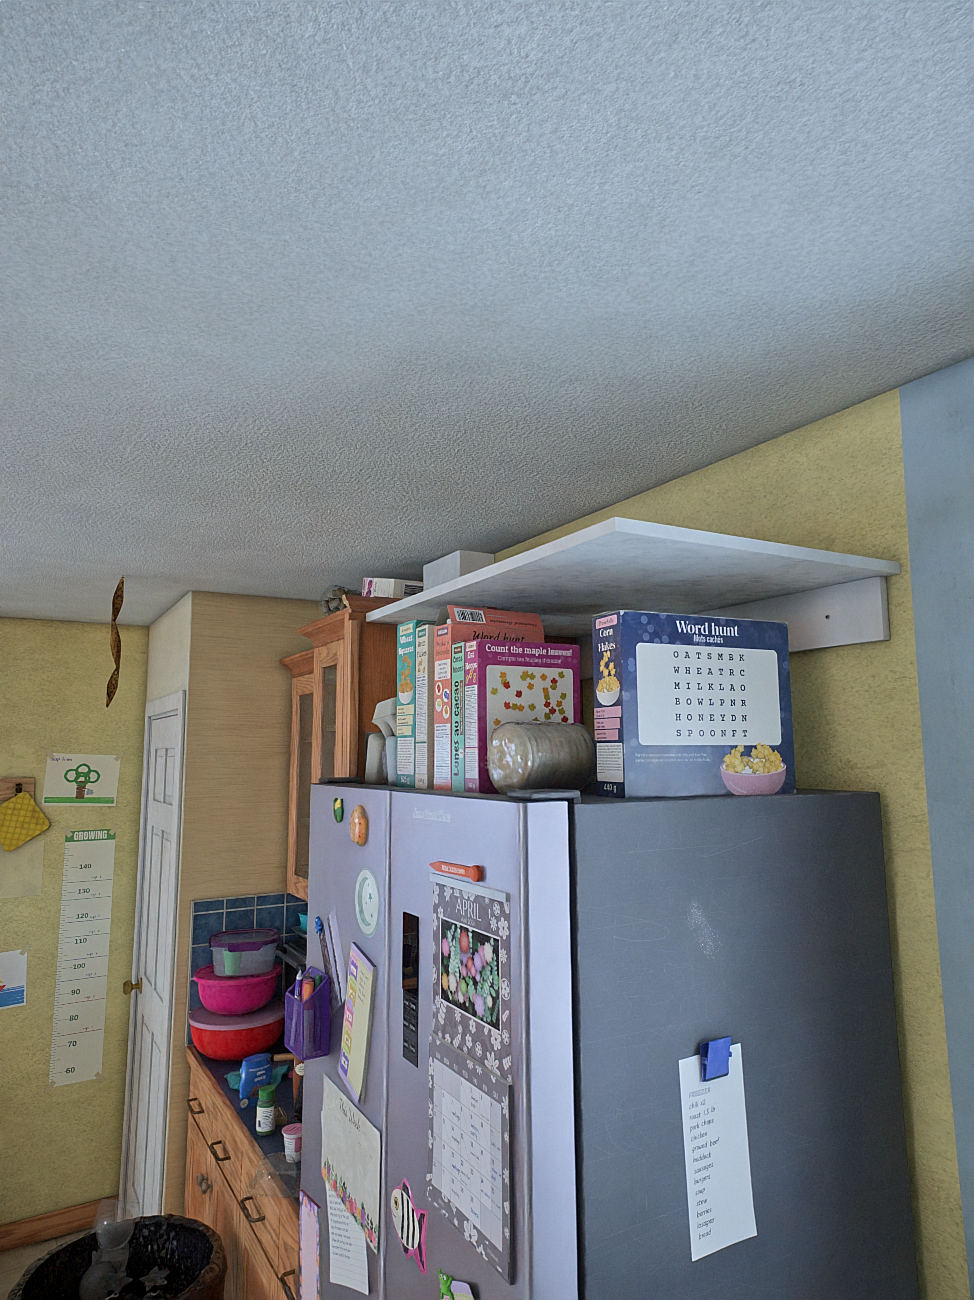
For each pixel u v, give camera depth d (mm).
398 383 1327
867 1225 1189
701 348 1221
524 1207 943
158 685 3508
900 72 738
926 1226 1255
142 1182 3106
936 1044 1252
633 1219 1004
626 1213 1000
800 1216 1131
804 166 849
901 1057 1297
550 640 2019
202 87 746
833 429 1464
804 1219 1134
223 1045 2607
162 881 3181
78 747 3637
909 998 1290
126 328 1158
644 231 948
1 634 3545
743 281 1050
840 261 1012
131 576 2755
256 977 2679
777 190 884
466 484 1827
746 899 1148
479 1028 1043
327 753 2724
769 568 1291
